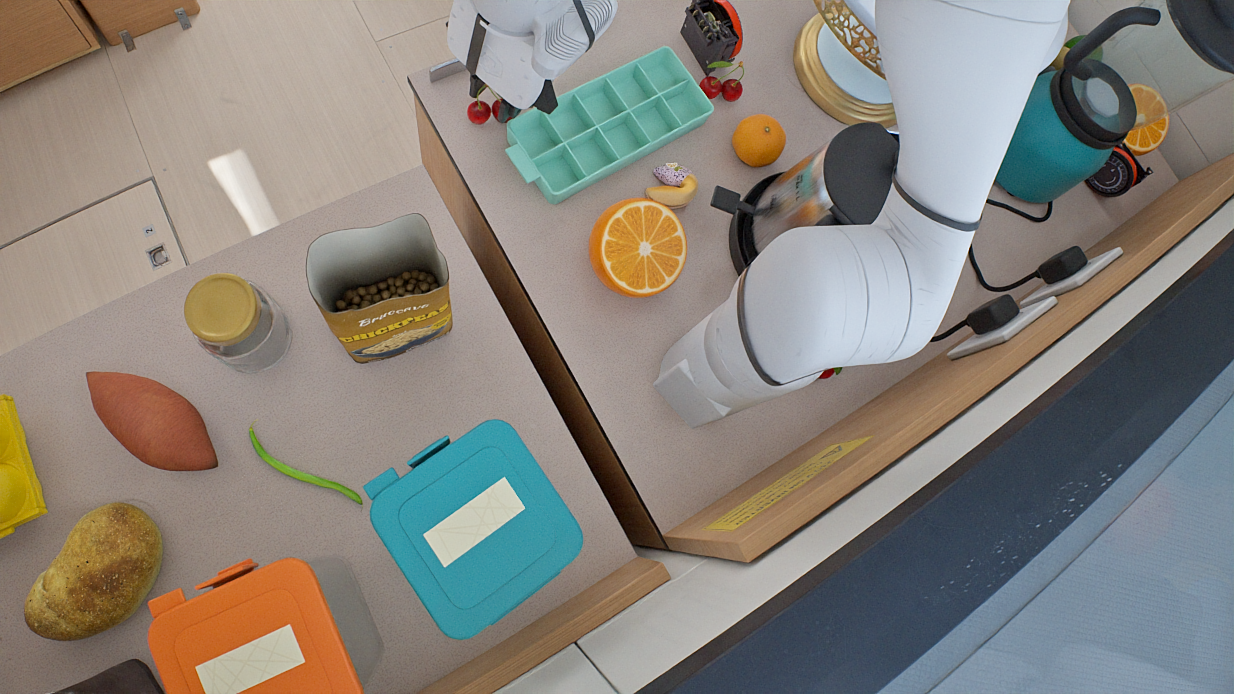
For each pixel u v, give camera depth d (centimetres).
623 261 66.9
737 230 75.1
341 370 65.7
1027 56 30.7
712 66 77.5
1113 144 74.4
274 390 64.1
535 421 67.8
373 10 178.7
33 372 60.2
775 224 68.9
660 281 68.4
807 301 40.7
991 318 64.8
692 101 80.2
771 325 44.9
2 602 54.5
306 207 161.3
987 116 33.0
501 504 47.5
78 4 149.9
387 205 71.0
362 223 70.0
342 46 174.2
